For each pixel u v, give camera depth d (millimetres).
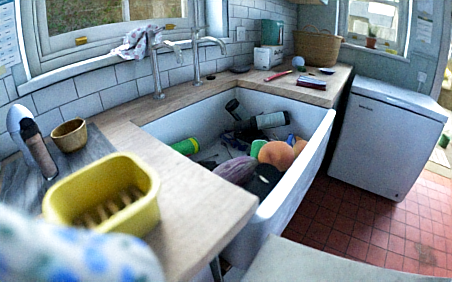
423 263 616
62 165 324
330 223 1103
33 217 193
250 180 386
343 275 198
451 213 831
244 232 298
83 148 386
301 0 1262
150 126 594
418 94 1025
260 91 841
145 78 685
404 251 757
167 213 249
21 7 294
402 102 885
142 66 657
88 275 56
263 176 373
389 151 1056
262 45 1121
